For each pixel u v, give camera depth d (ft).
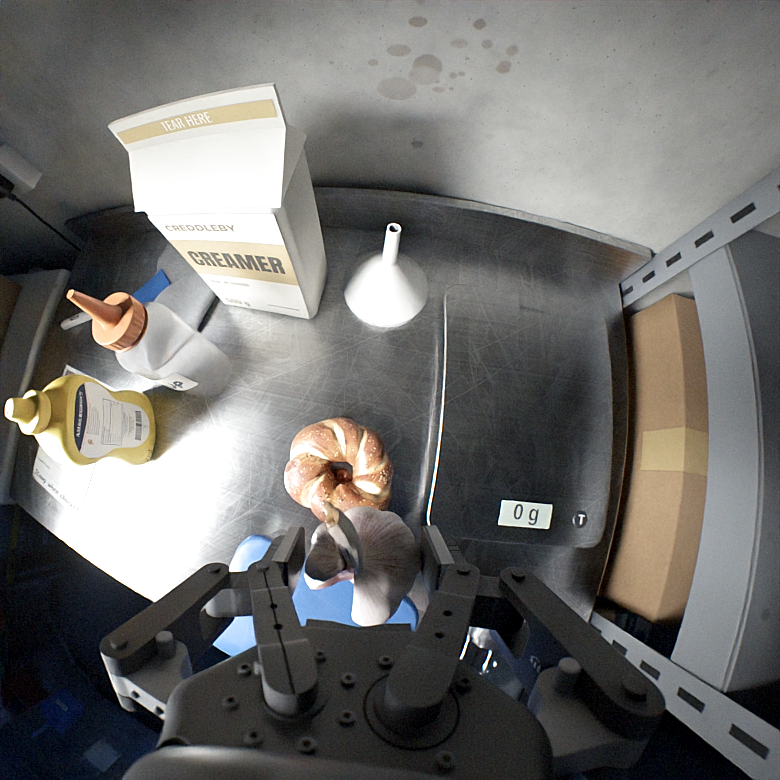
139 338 0.734
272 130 0.478
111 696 3.855
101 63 0.625
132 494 1.246
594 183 0.499
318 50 0.525
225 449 1.143
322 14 0.424
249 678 0.180
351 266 1.070
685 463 0.441
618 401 0.650
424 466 0.894
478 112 0.524
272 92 0.394
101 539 1.259
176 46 0.571
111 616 4.181
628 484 0.671
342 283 1.116
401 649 0.184
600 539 0.593
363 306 1.018
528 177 0.627
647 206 0.435
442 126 0.620
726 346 0.296
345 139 0.802
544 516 0.654
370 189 0.942
